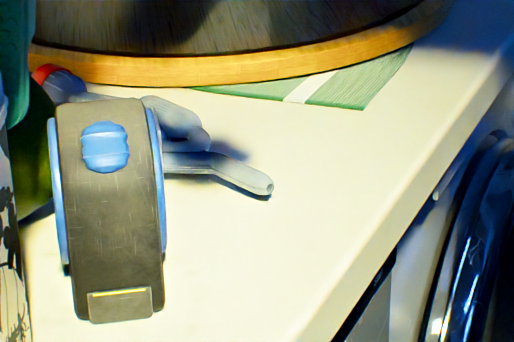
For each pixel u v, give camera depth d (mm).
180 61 597
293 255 442
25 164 433
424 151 526
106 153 383
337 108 572
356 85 596
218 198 486
